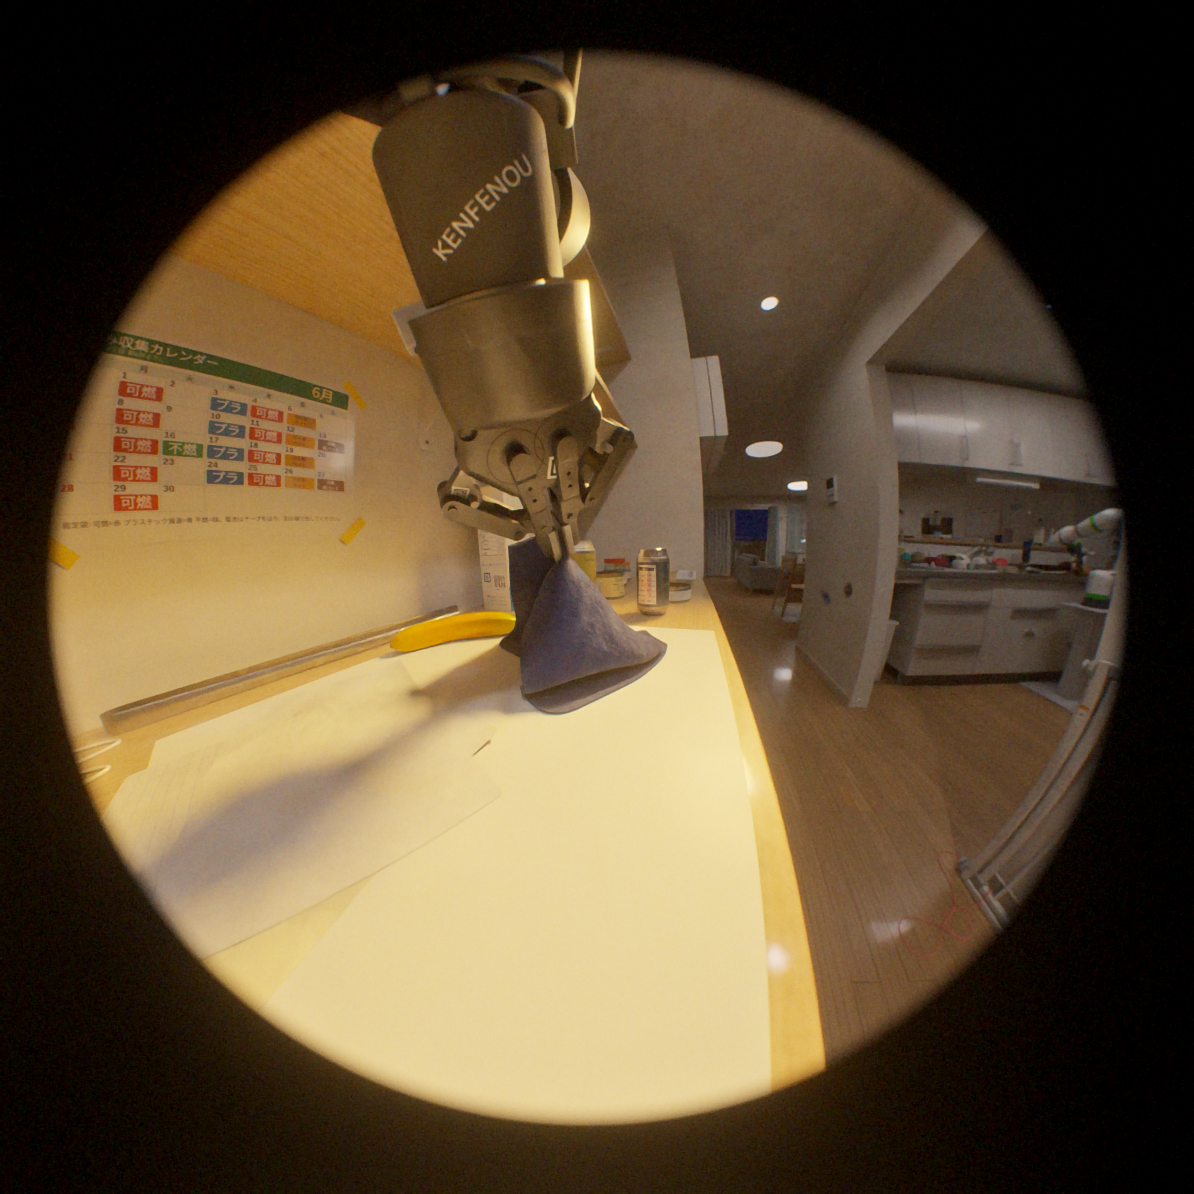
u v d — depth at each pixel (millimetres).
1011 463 716
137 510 77
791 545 6108
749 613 3309
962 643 932
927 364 865
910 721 873
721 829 75
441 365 69
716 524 6918
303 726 119
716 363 723
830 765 811
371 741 120
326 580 256
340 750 108
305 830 59
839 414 1163
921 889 263
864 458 1015
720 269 751
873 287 564
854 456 1102
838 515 1360
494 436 109
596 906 53
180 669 110
